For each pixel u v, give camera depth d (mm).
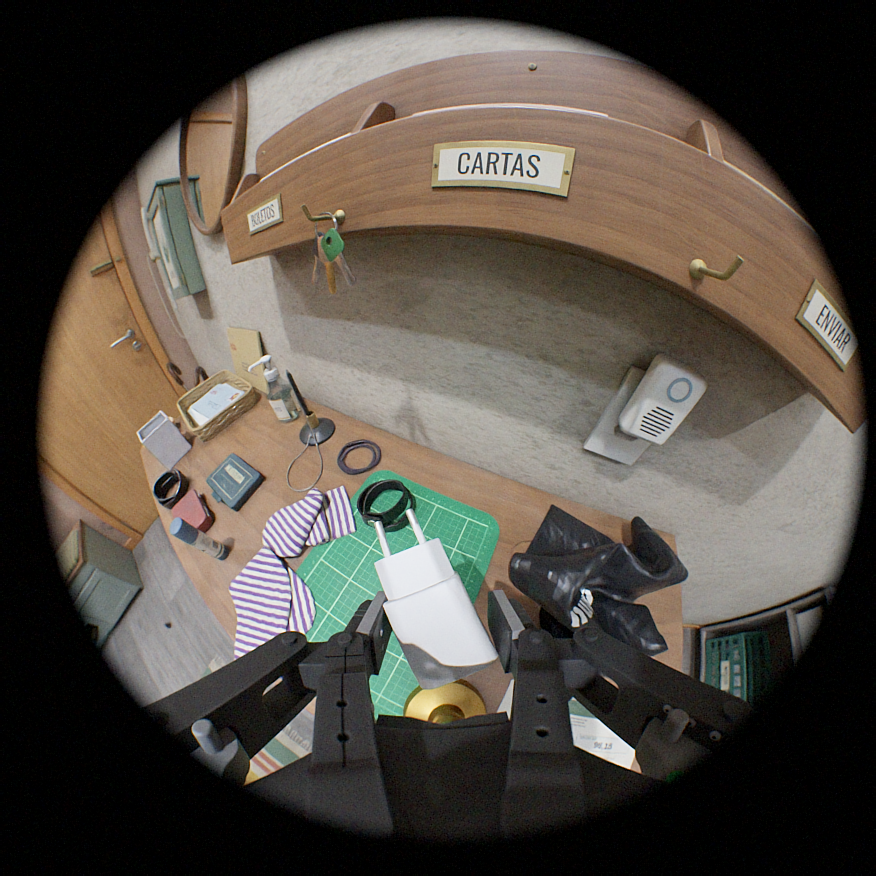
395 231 142
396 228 123
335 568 238
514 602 88
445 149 76
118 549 424
